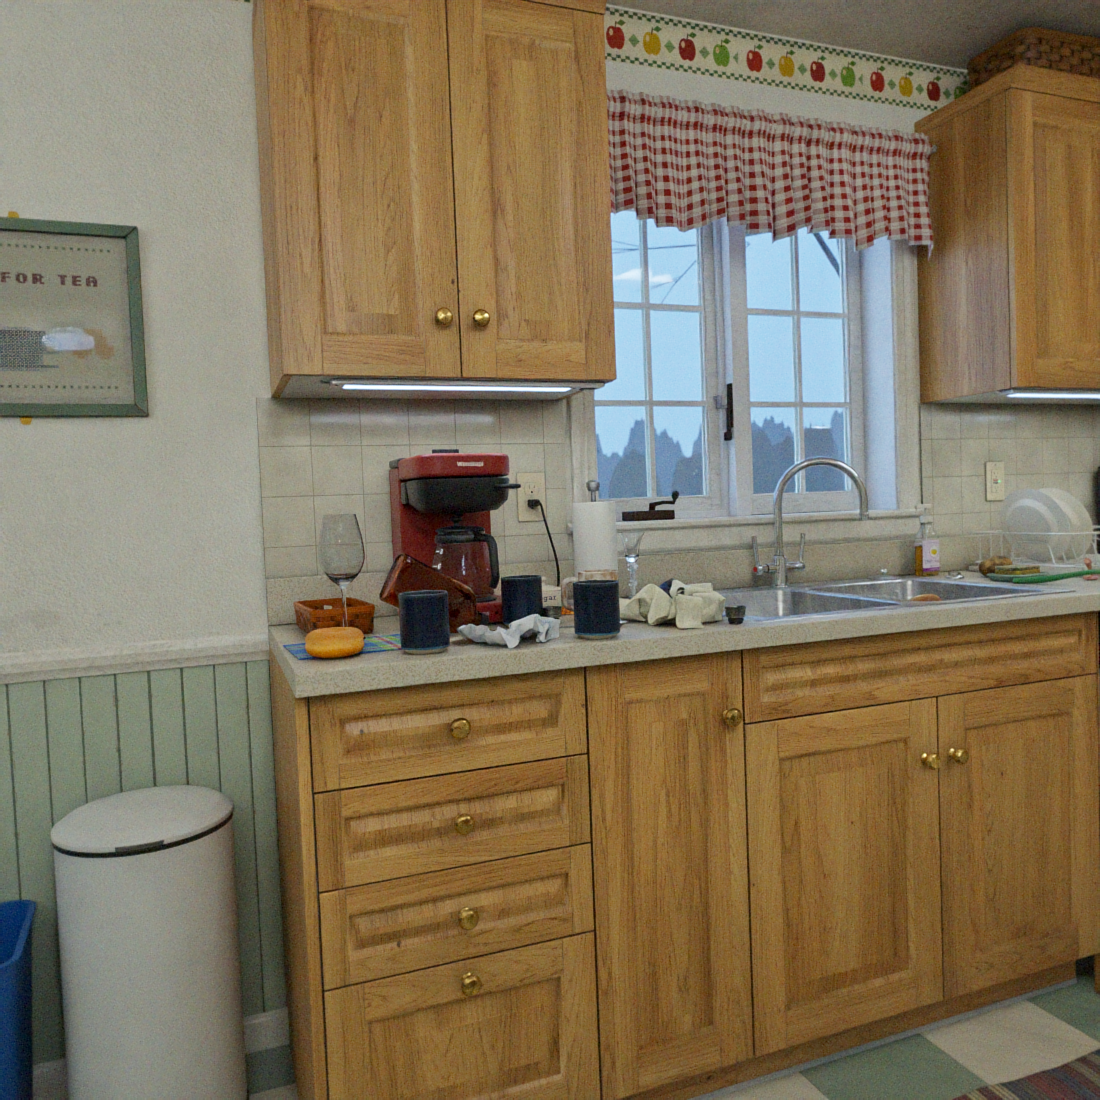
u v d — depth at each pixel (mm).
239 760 1890
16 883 1746
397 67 1660
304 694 1308
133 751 1817
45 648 1754
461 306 1709
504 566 2072
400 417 1988
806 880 1690
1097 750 1962
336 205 1623
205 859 1590
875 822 1746
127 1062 1520
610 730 1533
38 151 1731
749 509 2412
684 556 2243
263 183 1786
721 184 2171
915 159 2407
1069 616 1922
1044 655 1908
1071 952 1947
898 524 2497
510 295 1748
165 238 1816
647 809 1566
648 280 2352
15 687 1738
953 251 2390
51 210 1741
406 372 1674
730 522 2286
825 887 1706
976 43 2414
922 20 2286
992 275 2277
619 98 2084
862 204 2339
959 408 2572
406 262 1674
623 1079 1557
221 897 1626
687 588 1676
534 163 1757
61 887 1544
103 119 1770
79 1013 1533
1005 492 2643
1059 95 2258
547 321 1775
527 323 1761
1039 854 1907
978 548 2594
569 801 1508
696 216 2156
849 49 2416
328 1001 1370
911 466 2507
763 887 1653
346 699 1370
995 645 1856
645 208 2104
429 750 1420
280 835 1853
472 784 1446
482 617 1667
